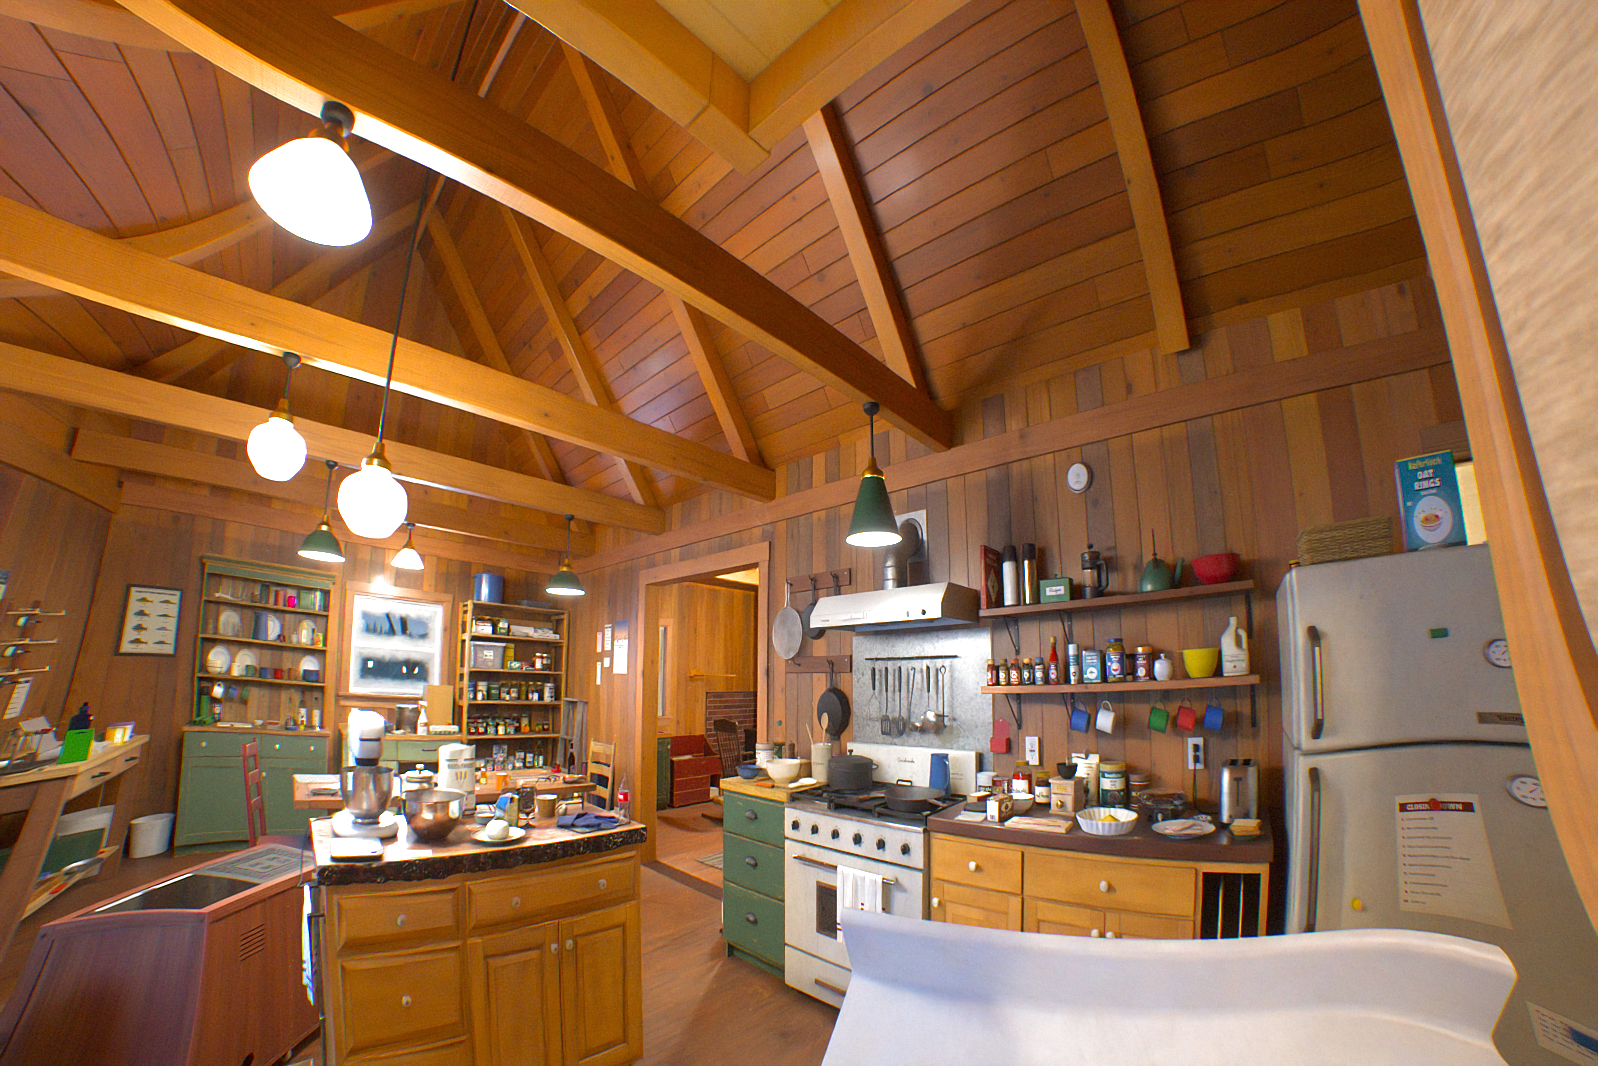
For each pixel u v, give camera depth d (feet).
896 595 10.058
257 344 6.214
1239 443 7.577
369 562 17.046
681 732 26.684
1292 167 6.212
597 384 16.409
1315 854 4.348
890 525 8.569
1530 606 0.481
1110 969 2.120
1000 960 2.344
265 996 5.429
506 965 5.764
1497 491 0.512
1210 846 5.711
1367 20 0.646
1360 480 6.289
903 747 10.800
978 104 8.300
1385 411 6.052
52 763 8.027
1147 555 8.423
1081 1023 2.201
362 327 7.394
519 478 14.082
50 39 5.748
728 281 6.704
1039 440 9.761
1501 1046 3.465
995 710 9.912
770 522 14.221
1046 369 9.766
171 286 5.358
